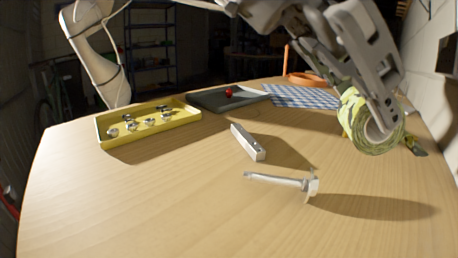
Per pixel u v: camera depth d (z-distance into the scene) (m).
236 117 0.313
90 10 0.264
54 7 1.638
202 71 4.121
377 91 0.077
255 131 0.266
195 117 0.288
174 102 0.365
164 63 3.143
